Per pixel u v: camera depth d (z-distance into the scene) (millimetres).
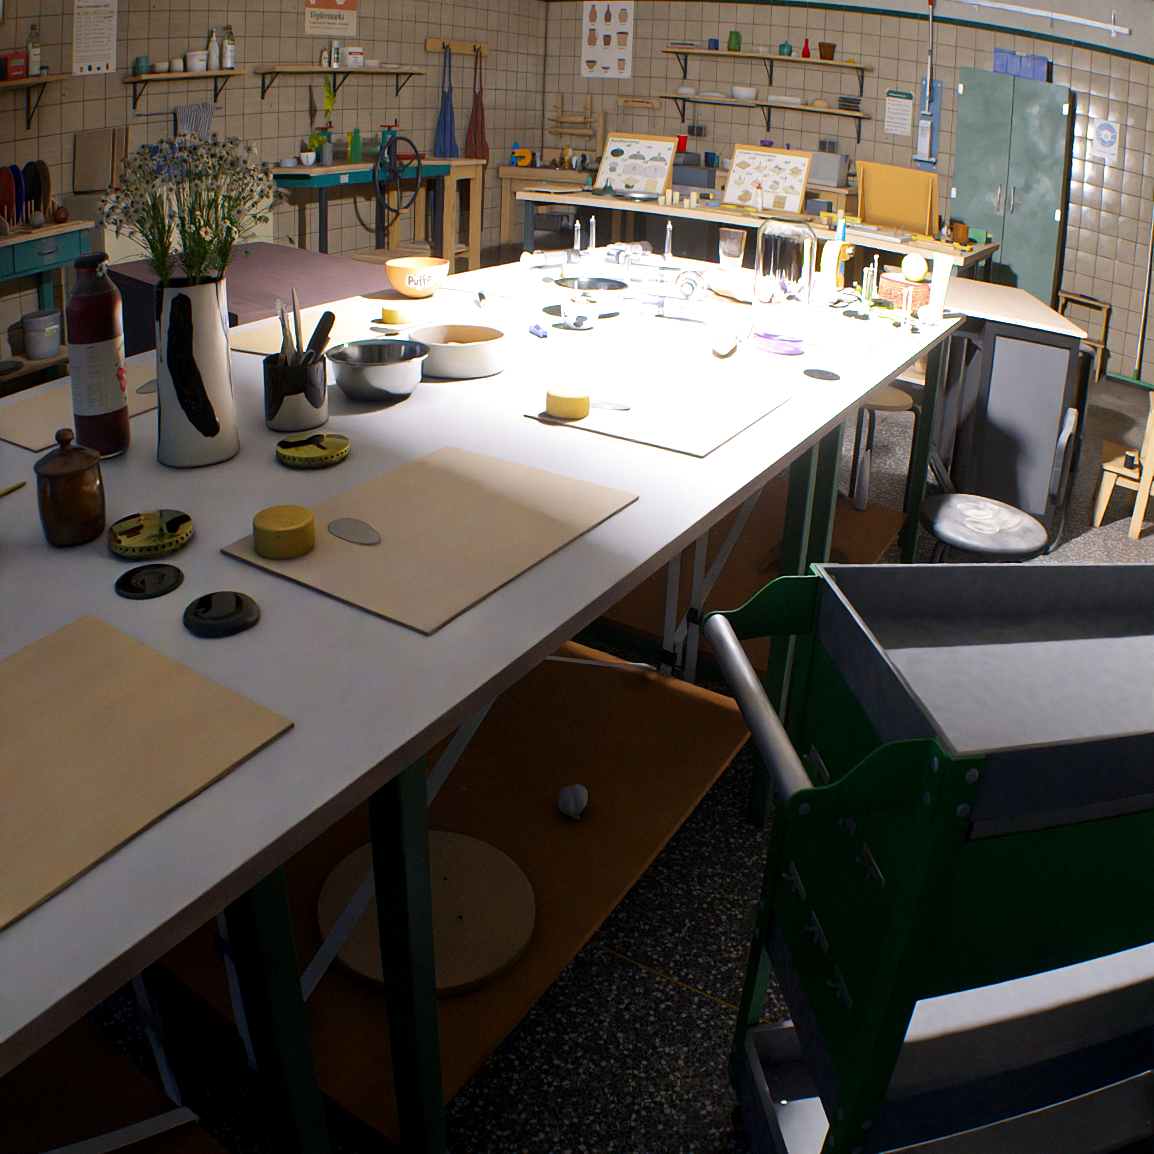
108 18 4479
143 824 611
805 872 1060
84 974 494
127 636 828
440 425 1406
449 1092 1114
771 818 1981
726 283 2431
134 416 1425
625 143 5355
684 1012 1526
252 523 1072
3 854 564
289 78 5771
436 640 863
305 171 5409
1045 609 1099
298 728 733
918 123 6623
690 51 7133
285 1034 745
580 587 967
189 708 737
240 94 5471
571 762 1740
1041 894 809
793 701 1097
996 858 781
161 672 780
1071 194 6154
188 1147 990
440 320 2063
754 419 1494
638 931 1690
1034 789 759
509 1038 1466
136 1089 1049
